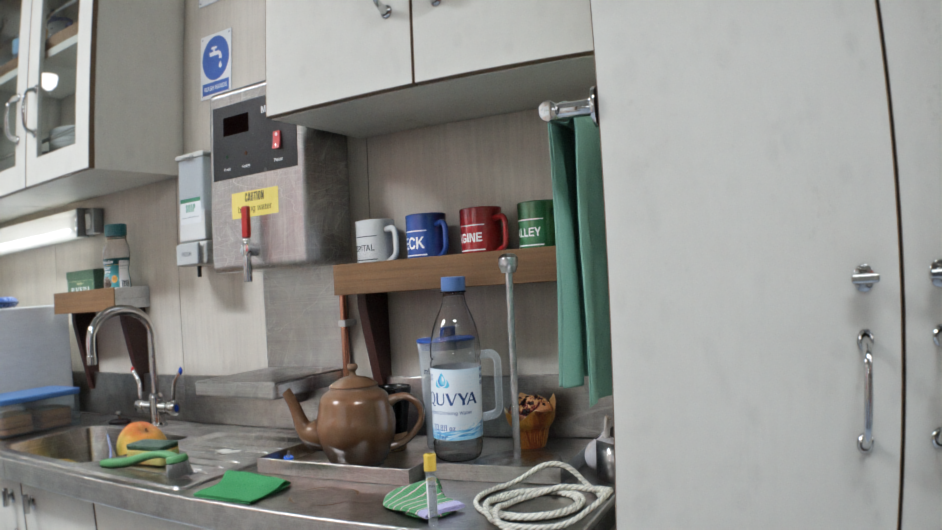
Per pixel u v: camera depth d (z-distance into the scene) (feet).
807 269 2.602
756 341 2.692
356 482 3.984
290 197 4.988
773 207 2.649
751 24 2.652
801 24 2.569
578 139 3.175
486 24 3.810
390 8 4.037
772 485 2.672
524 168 4.869
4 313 5.950
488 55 3.811
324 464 4.076
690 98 2.767
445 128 5.096
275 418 5.690
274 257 5.059
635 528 2.905
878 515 2.492
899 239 2.501
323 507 3.536
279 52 4.375
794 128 2.603
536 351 4.873
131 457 4.306
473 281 4.553
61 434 5.612
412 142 5.205
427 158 5.159
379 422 4.219
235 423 5.872
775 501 2.668
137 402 5.922
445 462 4.328
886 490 2.479
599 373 3.344
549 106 3.000
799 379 2.624
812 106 2.569
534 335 4.875
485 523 3.175
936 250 2.382
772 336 2.665
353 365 4.354
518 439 4.068
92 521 4.090
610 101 2.901
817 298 2.588
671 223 2.817
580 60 3.717
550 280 4.351
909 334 2.437
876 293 2.490
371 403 4.218
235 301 5.927
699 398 2.789
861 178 2.500
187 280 6.160
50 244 6.958
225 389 4.864
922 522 2.413
